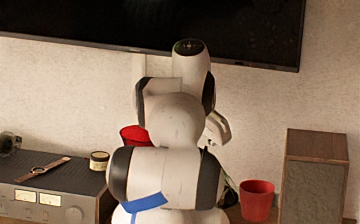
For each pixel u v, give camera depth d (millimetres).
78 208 2655
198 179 1745
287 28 2715
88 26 2860
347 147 2637
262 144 2909
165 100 1857
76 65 2978
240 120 2902
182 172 1748
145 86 2125
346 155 2578
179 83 2126
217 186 1756
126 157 1765
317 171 2549
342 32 2744
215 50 2787
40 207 2700
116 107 2989
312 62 2793
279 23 2717
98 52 2946
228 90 2882
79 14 2856
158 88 2124
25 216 2720
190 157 1769
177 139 1798
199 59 2136
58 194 2674
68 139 3064
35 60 3007
